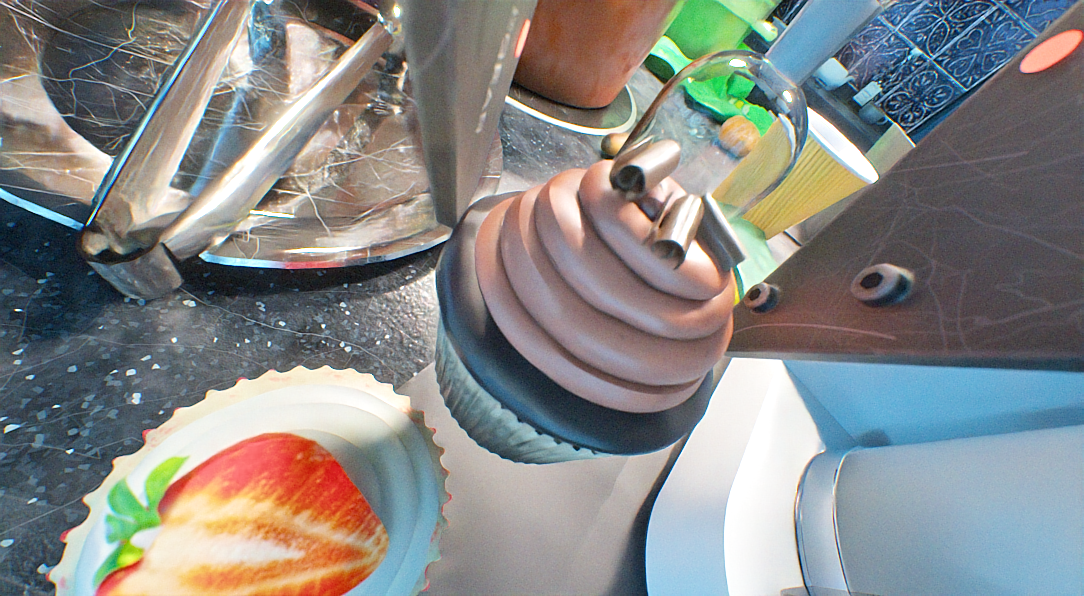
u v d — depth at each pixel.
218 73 0.149
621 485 0.151
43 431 0.089
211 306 0.119
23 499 0.083
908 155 0.056
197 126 0.146
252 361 0.116
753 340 0.071
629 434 0.057
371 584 0.061
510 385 0.052
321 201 0.154
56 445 0.089
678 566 0.117
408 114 0.208
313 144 0.167
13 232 0.106
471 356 0.052
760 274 0.253
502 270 0.057
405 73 0.225
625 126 0.344
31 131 0.114
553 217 0.050
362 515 0.057
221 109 0.155
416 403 0.132
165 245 0.097
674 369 0.051
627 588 0.131
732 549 0.107
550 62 0.270
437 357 0.079
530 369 0.054
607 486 0.148
